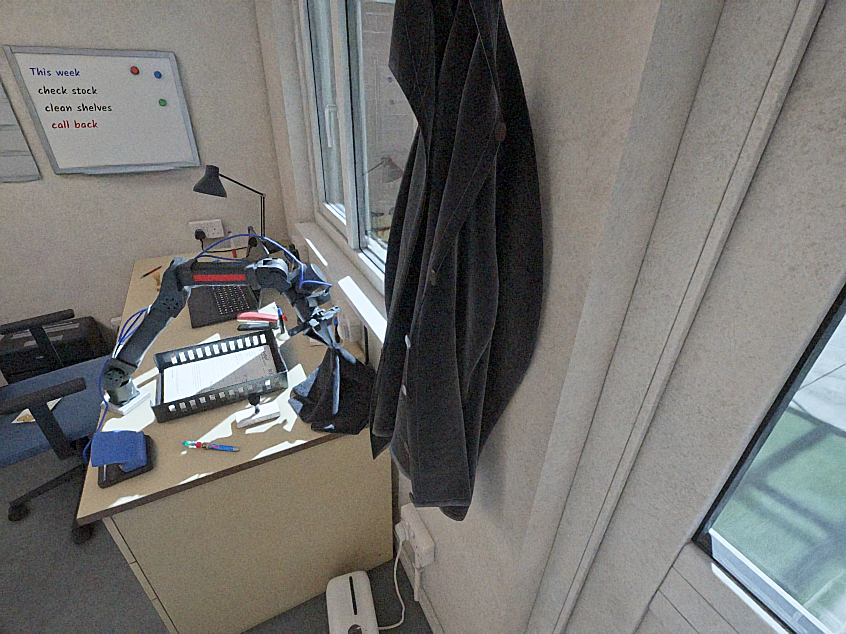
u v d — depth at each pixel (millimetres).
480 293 490
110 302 2078
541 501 662
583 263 458
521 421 633
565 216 467
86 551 1506
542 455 603
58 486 1736
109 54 1653
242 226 2198
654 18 337
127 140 1806
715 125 385
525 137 449
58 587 1400
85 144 1748
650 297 482
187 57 1780
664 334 476
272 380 1173
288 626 1317
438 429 572
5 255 1806
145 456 953
